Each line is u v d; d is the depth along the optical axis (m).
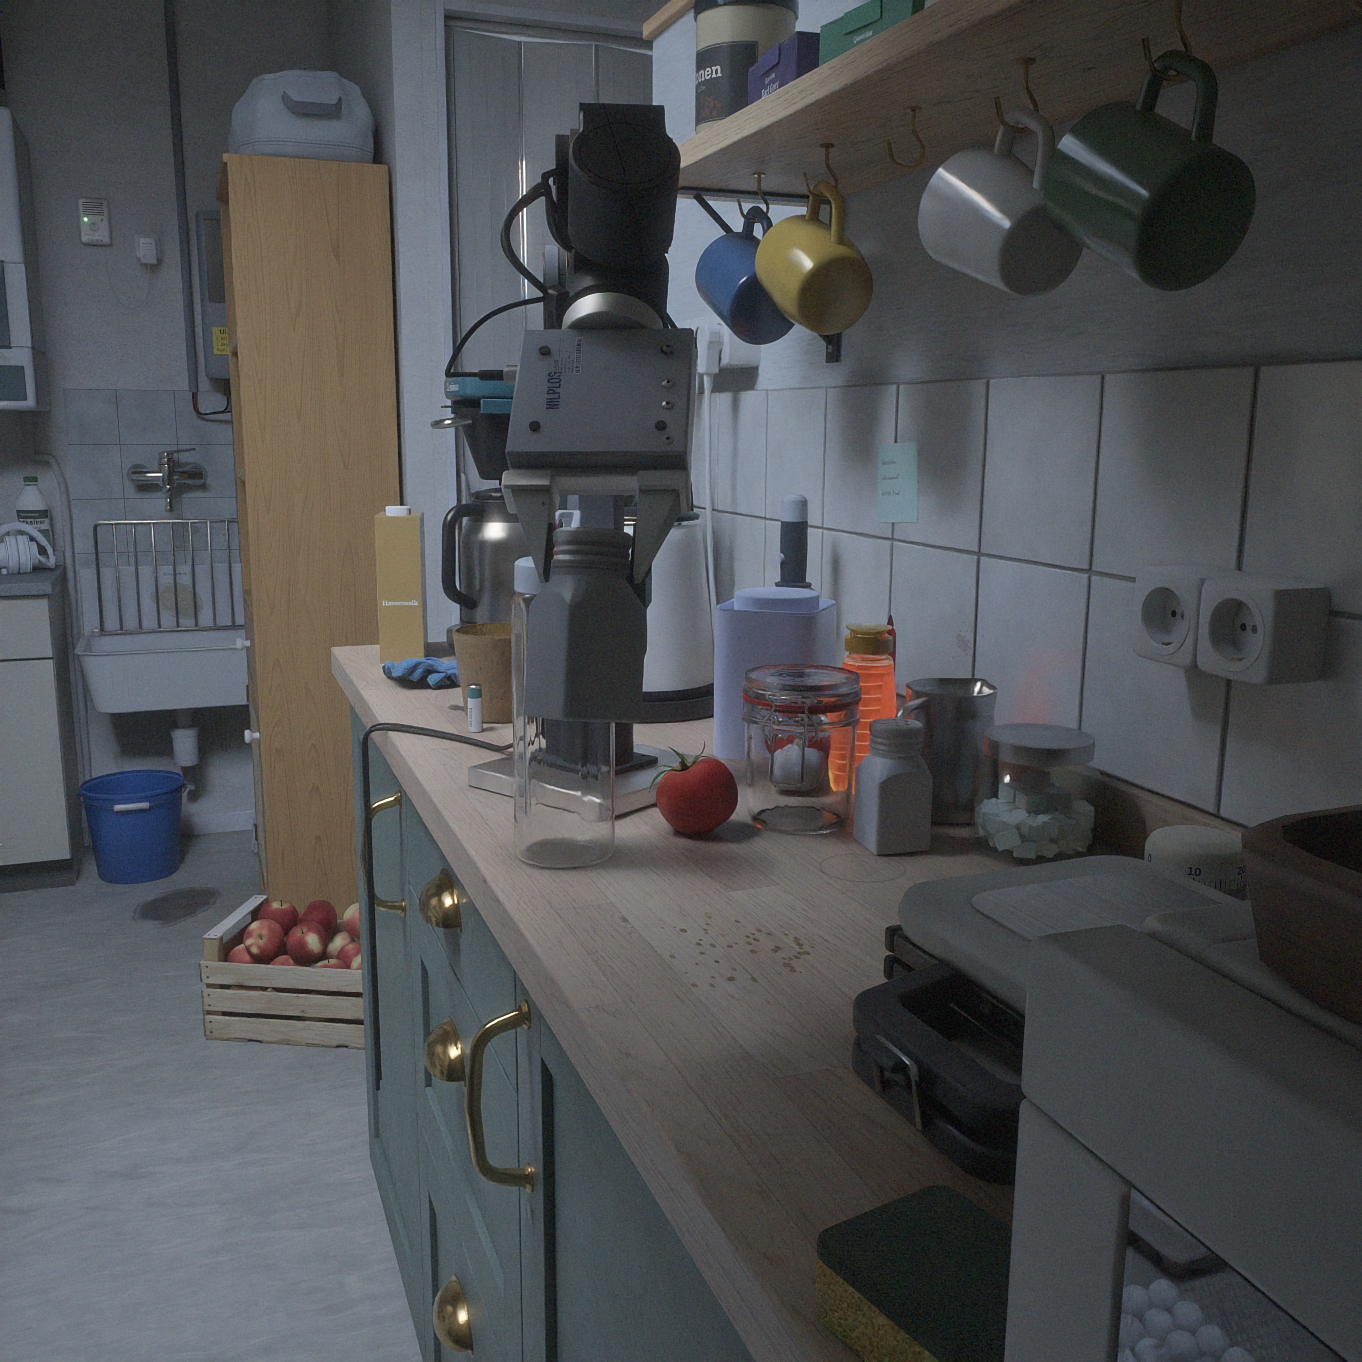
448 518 1.687
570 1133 0.863
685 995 0.732
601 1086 0.675
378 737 1.426
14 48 3.385
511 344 2.974
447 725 1.382
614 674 0.646
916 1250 0.455
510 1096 0.997
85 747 3.717
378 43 2.860
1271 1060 0.249
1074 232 0.755
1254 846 0.273
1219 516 0.878
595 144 0.688
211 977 2.582
